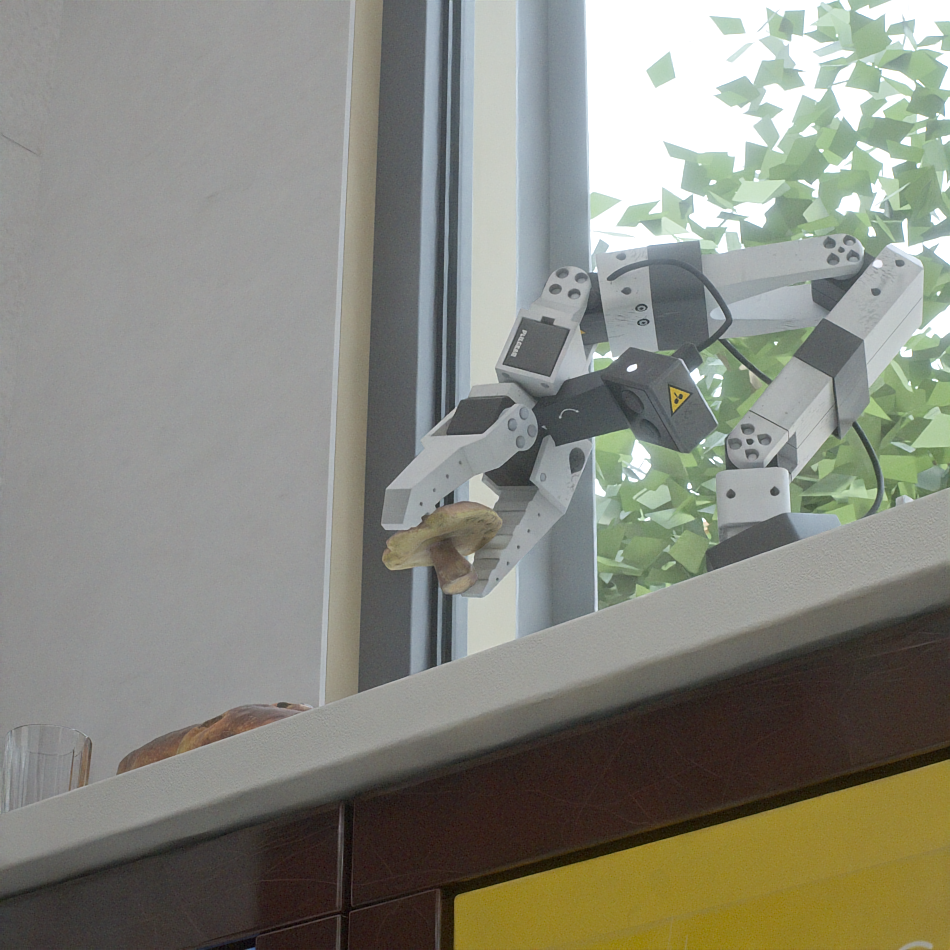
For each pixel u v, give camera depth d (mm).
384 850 965
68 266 2062
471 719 933
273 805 1016
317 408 1755
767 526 1106
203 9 2078
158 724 1739
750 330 1214
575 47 2206
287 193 1885
